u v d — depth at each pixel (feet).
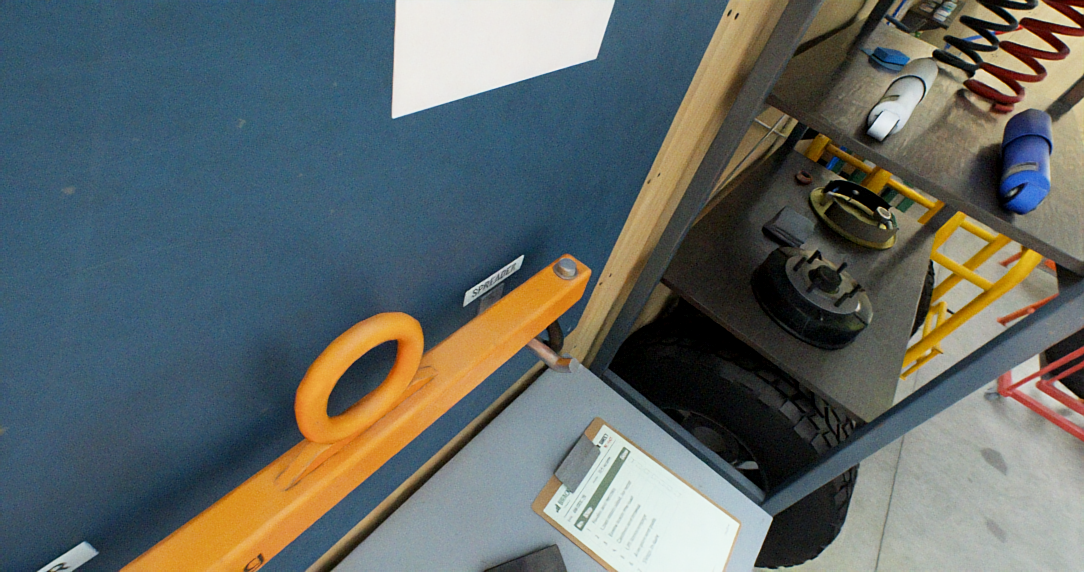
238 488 1.086
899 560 6.542
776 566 4.892
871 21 4.965
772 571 5.977
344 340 0.975
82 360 0.741
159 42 0.580
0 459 0.742
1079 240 2.534
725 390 4.197
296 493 1.106
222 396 1.022
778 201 5.137
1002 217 2.482
